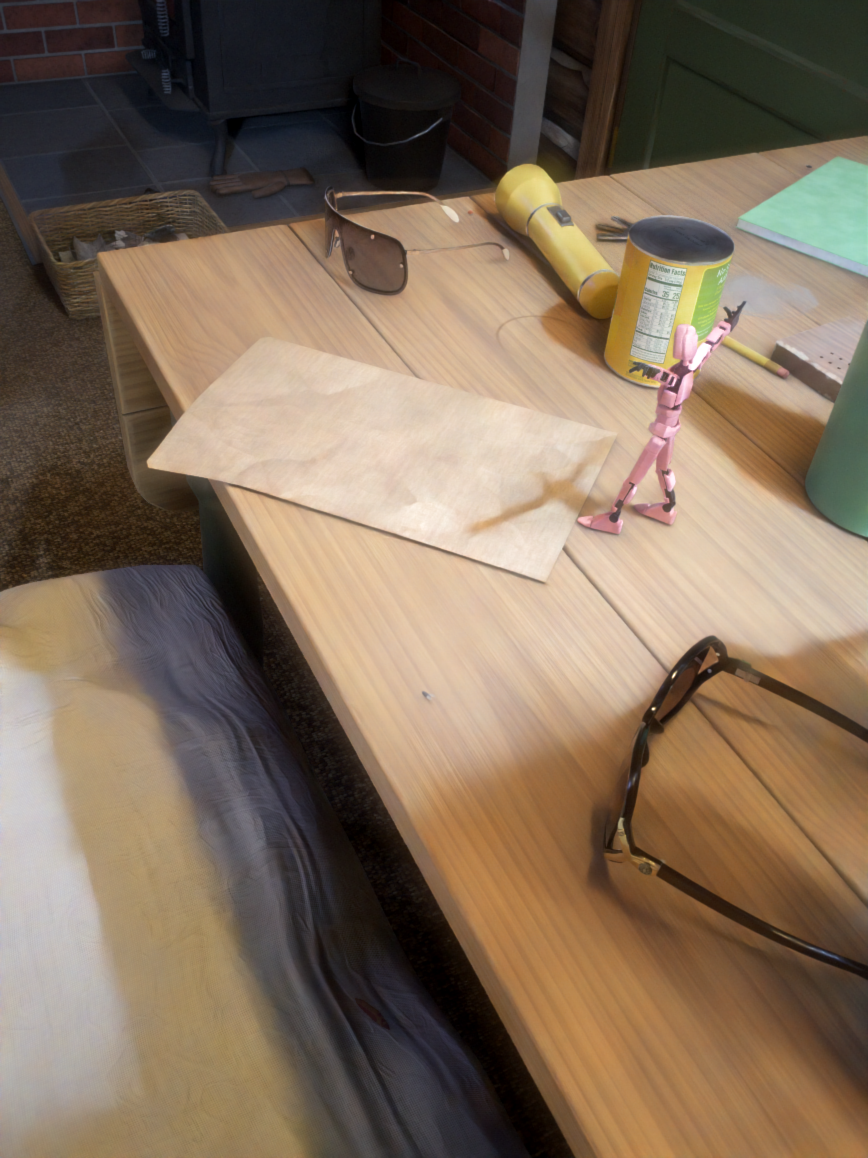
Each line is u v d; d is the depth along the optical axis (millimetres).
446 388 766
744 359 830
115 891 780
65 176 2728
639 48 2337
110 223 2369
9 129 2926
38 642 938
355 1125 669
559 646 589
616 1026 433
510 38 2603
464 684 564
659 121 2361
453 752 531
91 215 2338
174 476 1082
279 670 1548
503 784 518
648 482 705
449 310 857
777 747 546
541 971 449
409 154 2697
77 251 2270
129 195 2669
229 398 739
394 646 581
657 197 1048
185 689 914
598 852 493
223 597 1088
